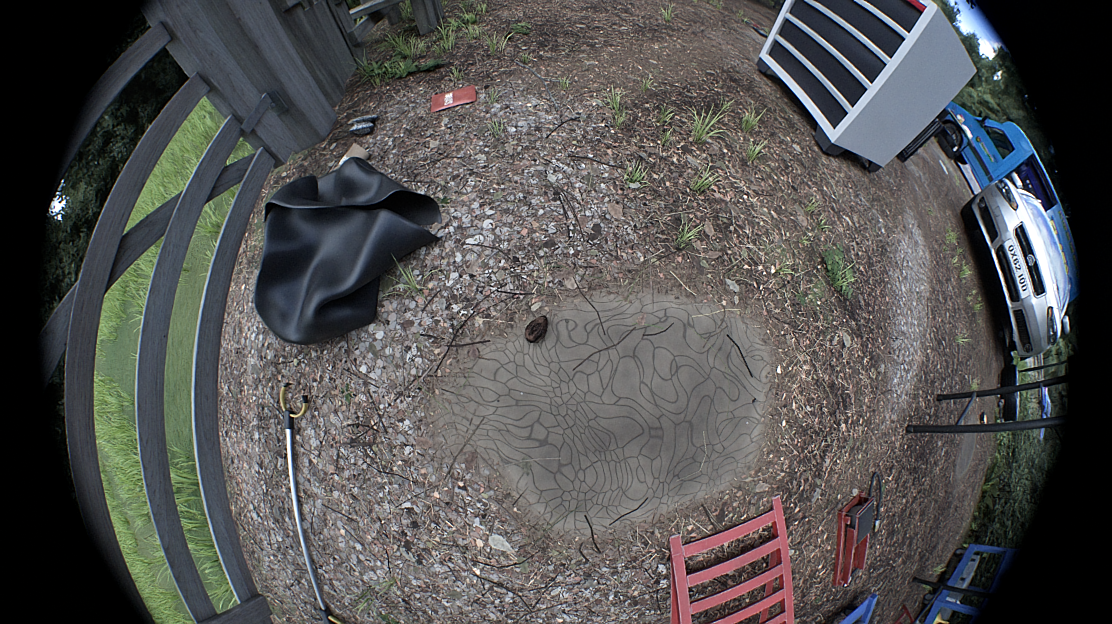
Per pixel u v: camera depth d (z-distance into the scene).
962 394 0.353
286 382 0.520
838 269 0.603
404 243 0.557
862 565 0.322
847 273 0.581
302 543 0.401
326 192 0.604
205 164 0.318
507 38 0.851
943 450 0.422
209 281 0.399
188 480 0.341
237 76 0.296
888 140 0.564
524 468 0.511
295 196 0.436
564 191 0.677
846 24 0.334
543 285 0.611
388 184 0.541
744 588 0.360
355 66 0.912
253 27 0.229
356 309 0.534
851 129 0.606
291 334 0.469
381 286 0.610
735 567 0.397
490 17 1.068
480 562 0.447
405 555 0.442
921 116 0.348
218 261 0.428
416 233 0.564
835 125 0.670
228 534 0.261
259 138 0.491
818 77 0.627
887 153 0.634
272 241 0.408
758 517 0.455
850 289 0.594
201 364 0.355
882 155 0.659
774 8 1.933
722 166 0.722
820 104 0.699
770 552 0.429
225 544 0.234
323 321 0.462
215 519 0.245
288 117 0.601
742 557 0.407
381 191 0.553
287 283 0.468
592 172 0.696
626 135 0.742
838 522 0.428
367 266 0.500
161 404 0.204
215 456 0.330
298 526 0.415
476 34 0.985
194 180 0.294
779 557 0.392
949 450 0.412
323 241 0.515
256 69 0.357
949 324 0.592
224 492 0.314
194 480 0.377
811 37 0.544
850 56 0.422
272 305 0.440
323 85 0.722
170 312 0.266
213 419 0.360
